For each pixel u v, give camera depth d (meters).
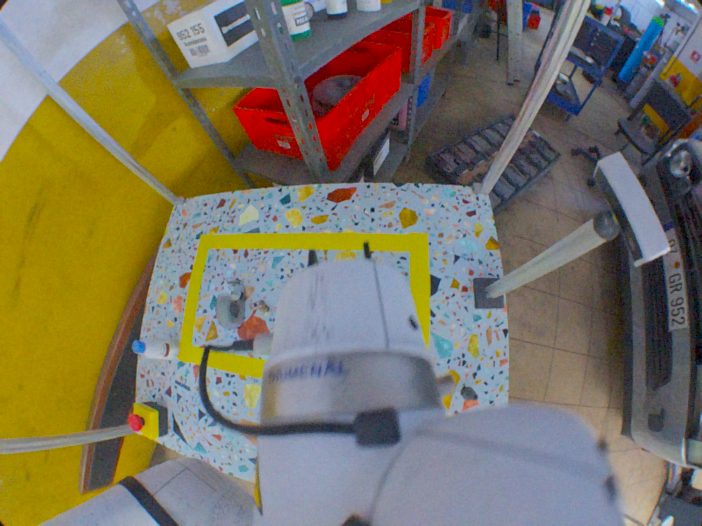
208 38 0.352
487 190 0.464
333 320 0.094
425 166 1.356
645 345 0.554
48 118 0.207
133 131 0.456
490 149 1.248
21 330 0.258
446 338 0.393
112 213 0.506
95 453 0.489
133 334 0.669
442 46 1.076
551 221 1.207
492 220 0.456
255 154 0.849
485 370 0.365
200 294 0.470
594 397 0.826
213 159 0.790
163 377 0.413
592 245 0.160
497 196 1.149
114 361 0.607
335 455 0.051
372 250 0.461
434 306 0.414
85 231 0.435
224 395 0.394
